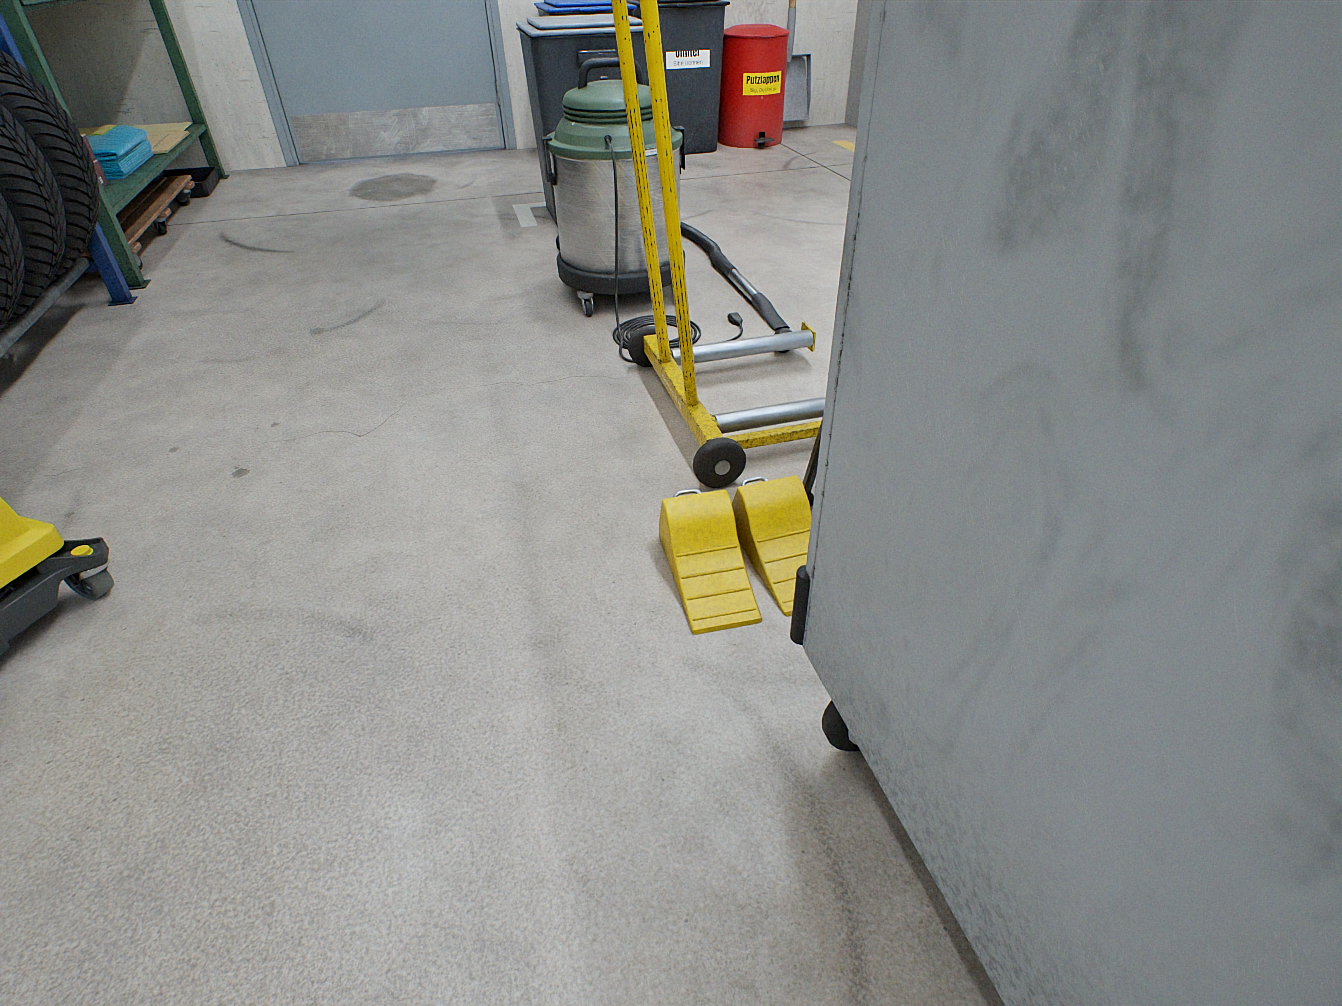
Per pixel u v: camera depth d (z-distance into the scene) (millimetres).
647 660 1088
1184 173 332
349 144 3581
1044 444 445
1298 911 343
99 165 2409
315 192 3180
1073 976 511
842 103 4101
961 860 629
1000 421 480
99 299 2246
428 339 1985
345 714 1022
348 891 831
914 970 758
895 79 524
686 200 2995
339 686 1060
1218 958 391
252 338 2007
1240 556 338
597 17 2540
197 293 2274
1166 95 333
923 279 533
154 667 1095
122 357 1926
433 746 978
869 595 706
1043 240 418
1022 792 529
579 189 1918
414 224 2798
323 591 1217
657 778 935
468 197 3082
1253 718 346
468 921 803
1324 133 277
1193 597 366
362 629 1148
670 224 1279
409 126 3606
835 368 690
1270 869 352
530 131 3758
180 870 854
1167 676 389
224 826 895
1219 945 389
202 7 3159
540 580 1229
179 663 1100
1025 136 417
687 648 1106
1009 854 558
